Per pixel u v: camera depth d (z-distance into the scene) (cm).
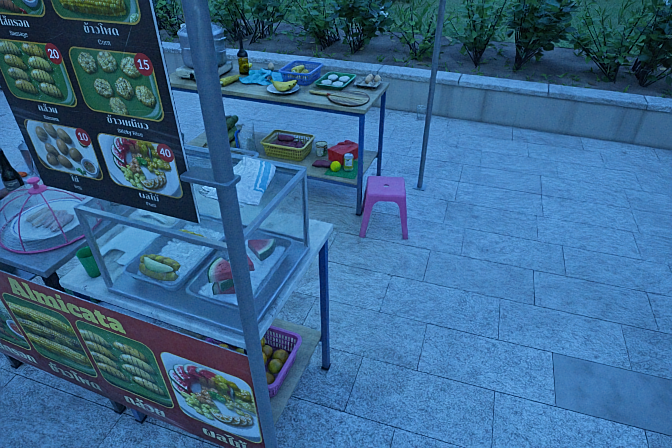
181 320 121.7
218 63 297.9
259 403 122.9
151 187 90.7
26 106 90.9
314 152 324.9
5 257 140.2
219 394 136.0
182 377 138.7
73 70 80.5
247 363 119.5
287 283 133.7
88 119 86.3
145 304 126.6
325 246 160.5
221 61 299.5
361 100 266.9
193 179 82.5
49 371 181.6
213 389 135.6
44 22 76.6
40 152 97.8
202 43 66.6
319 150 316.6
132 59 74.2
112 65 76.5
